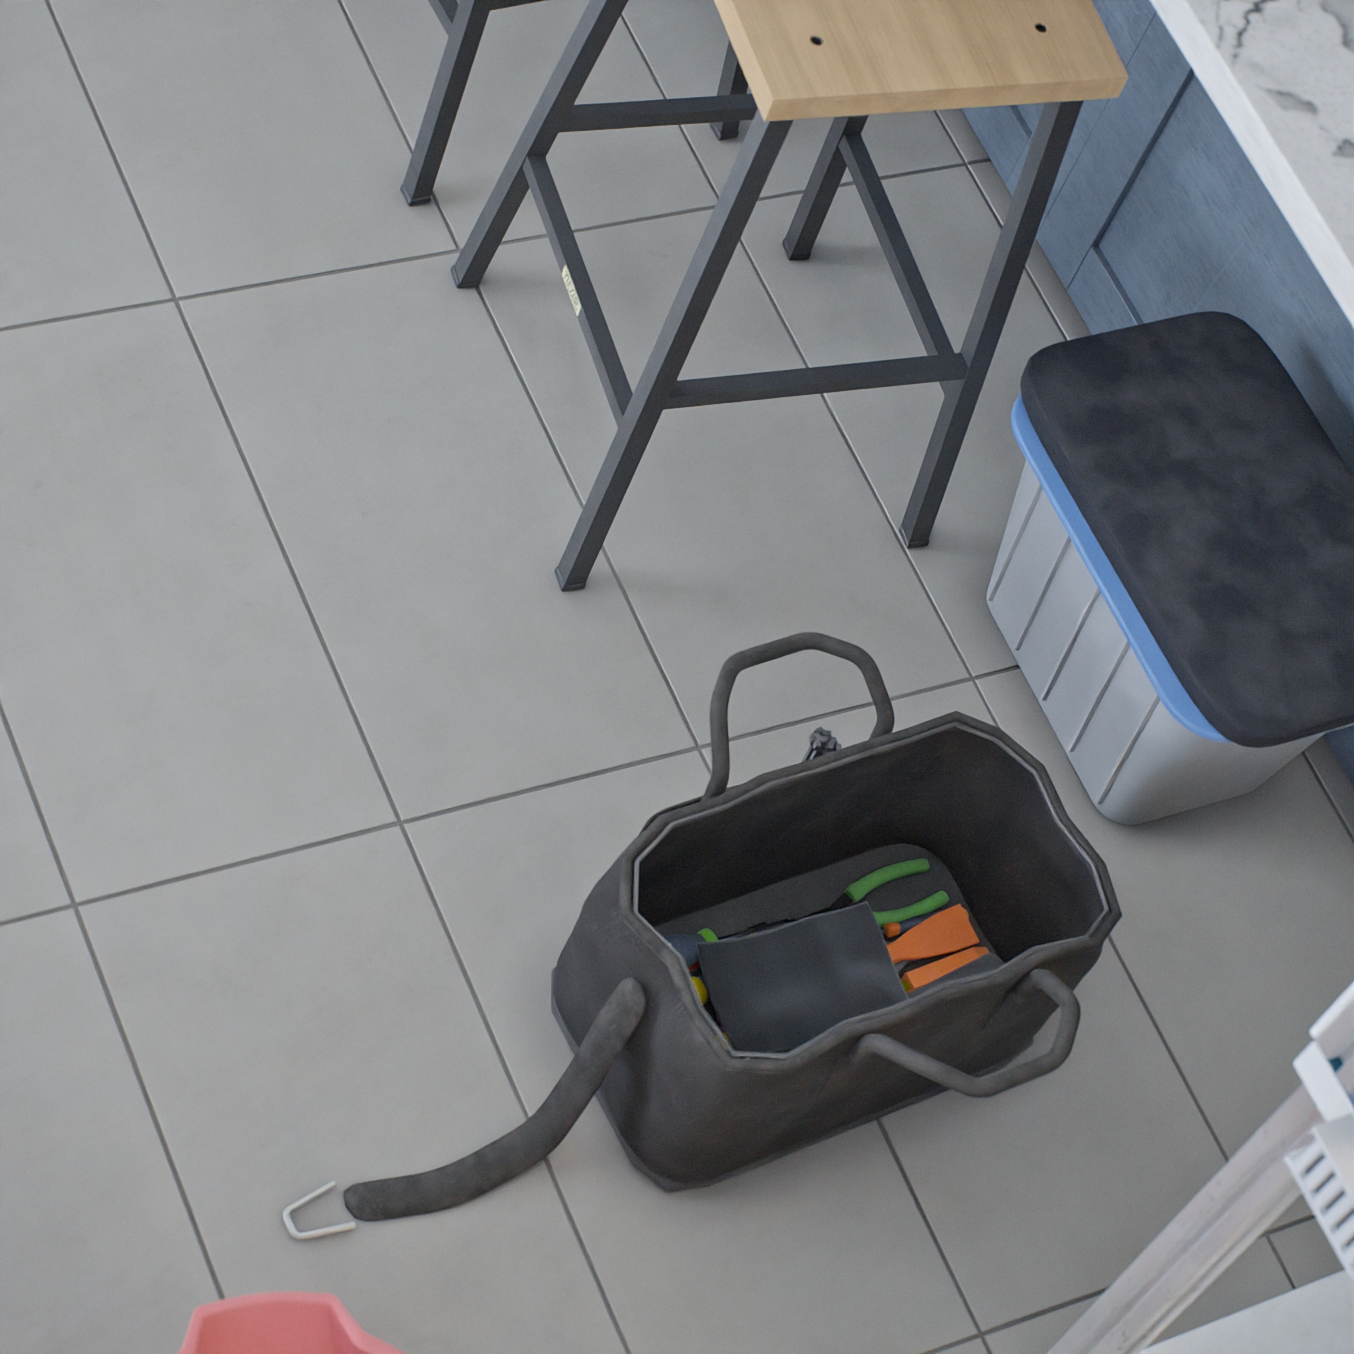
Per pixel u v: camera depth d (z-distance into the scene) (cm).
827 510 324.1
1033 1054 295.9
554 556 312.1
